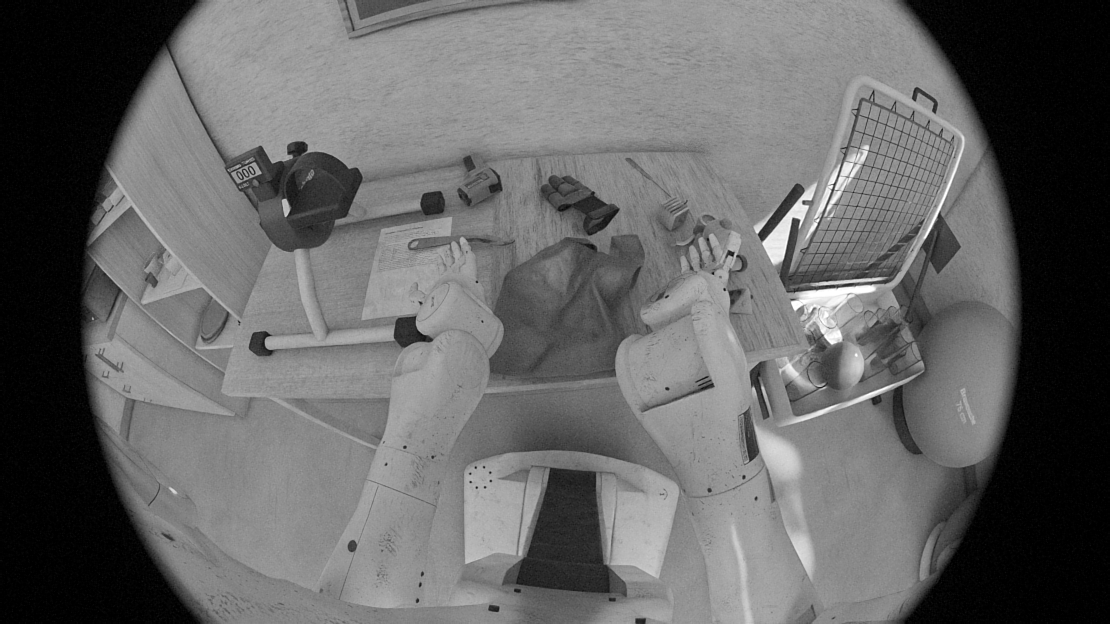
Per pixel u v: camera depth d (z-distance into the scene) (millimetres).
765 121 798
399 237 745
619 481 825
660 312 322
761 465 241
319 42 523
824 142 834
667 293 336
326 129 724
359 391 555
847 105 505
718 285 383
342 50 559
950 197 930
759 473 235
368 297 661
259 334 576
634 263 602
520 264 647
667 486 773
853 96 481
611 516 674
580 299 580
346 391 555
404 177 871
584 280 634
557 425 1241
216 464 1101
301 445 1193
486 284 664
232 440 1177
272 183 412
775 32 563
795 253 833
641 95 754
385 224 774
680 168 840
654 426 272
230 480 1070
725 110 781
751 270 658
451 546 1014
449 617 103
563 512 570
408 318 582
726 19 560
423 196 755
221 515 966
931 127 651
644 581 258
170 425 1173
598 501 649
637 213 749
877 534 840
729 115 793
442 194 768
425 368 346
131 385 910
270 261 743
